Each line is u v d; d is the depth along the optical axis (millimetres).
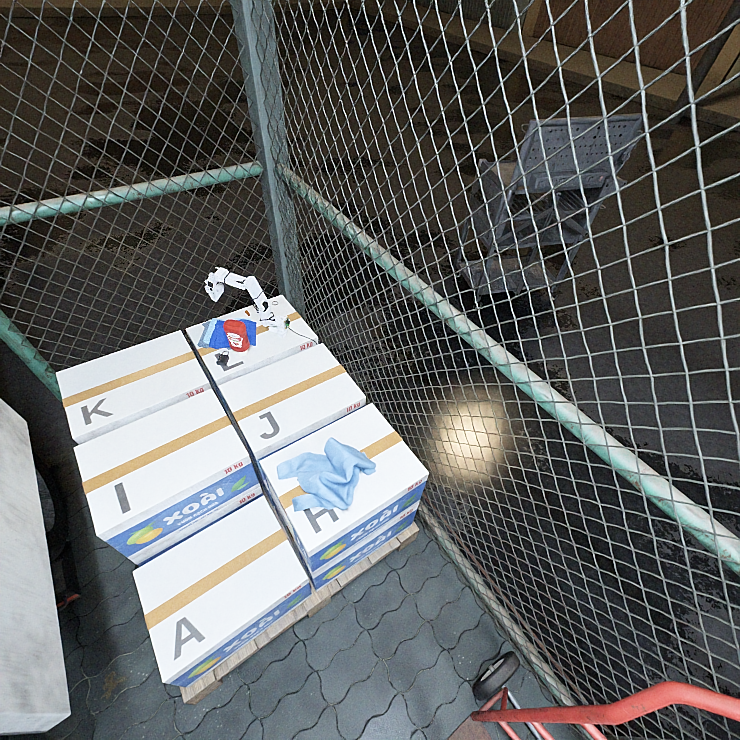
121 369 1599
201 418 1466
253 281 1625
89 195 1345
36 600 908
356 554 1514
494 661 1555
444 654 1560
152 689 1460
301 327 1807
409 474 1357
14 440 1155
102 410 1470
